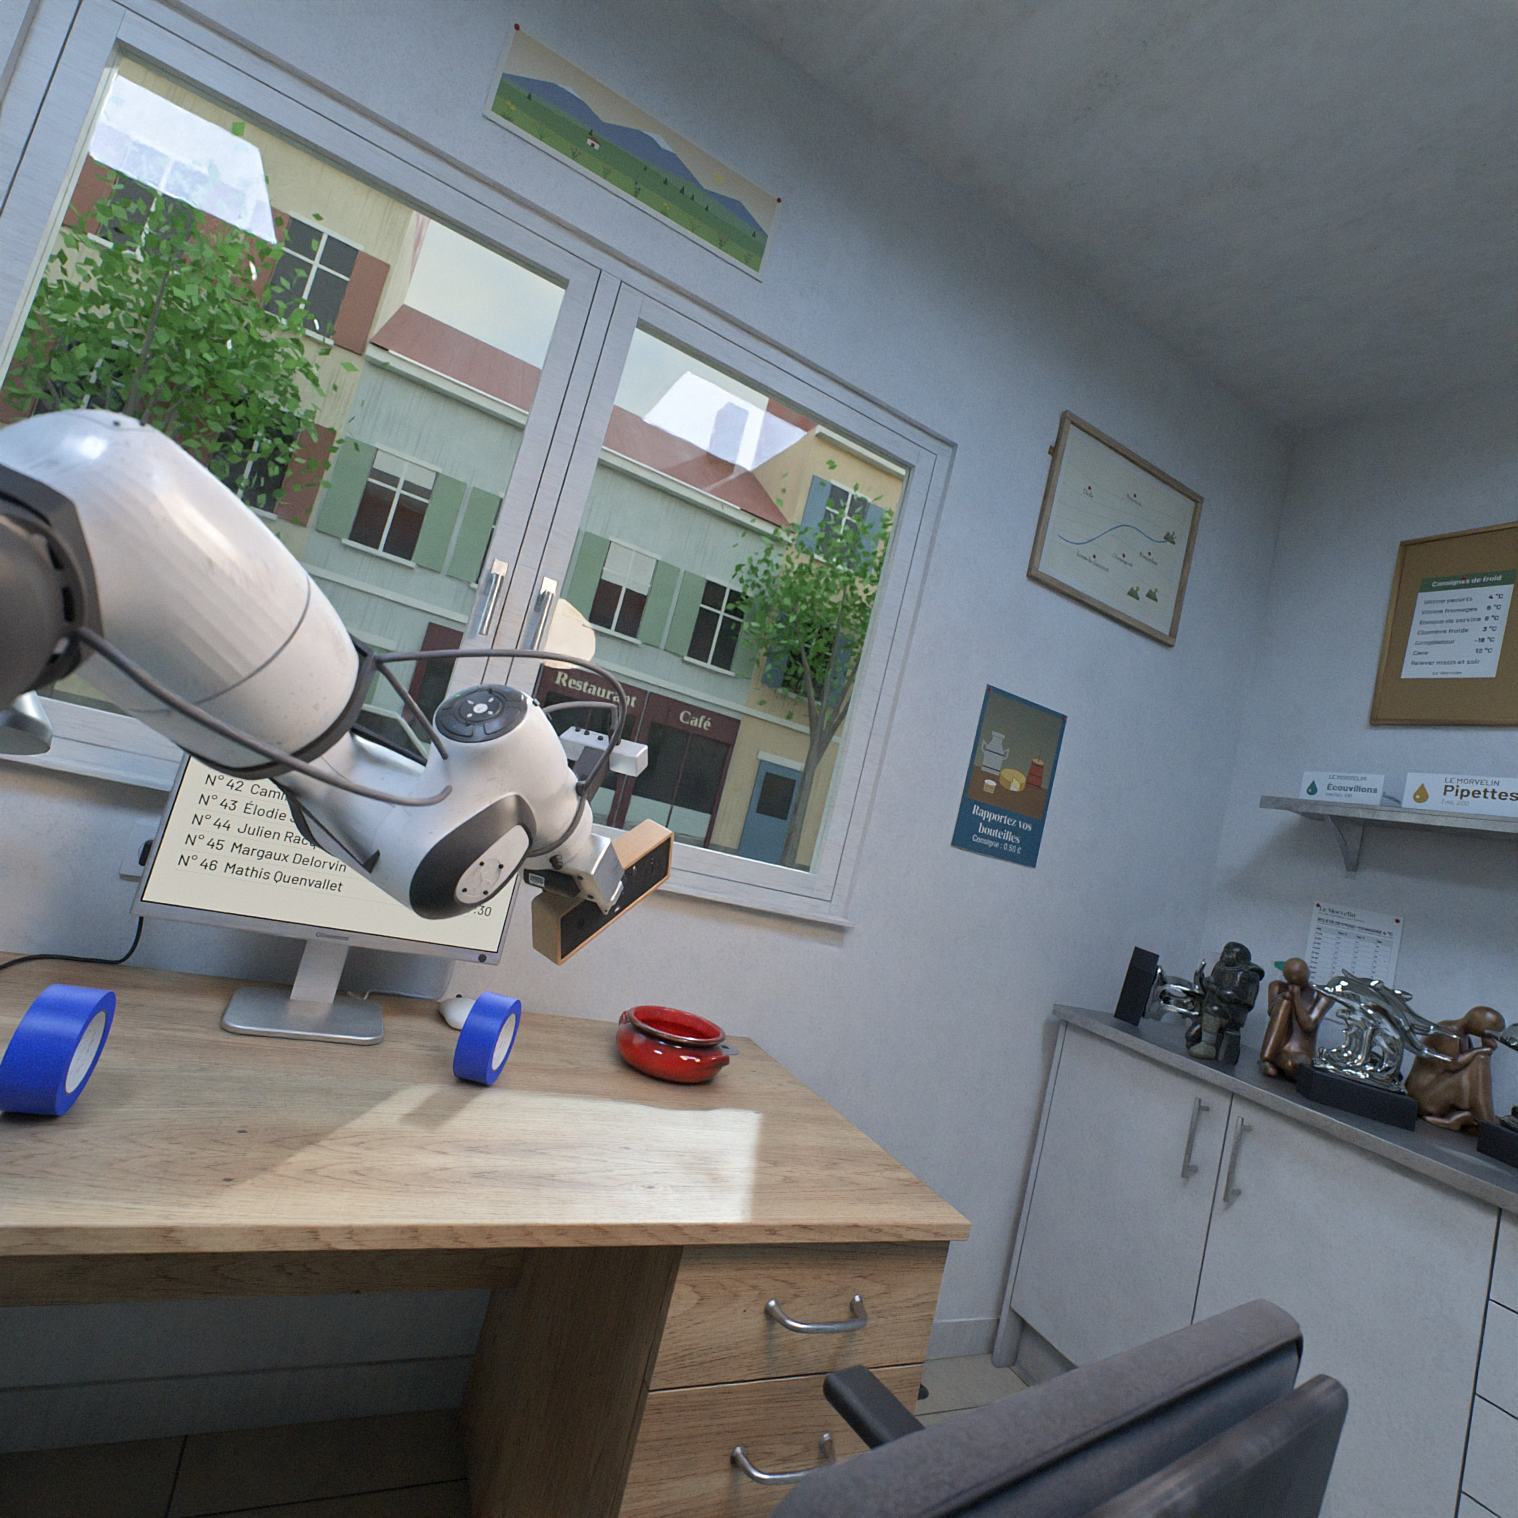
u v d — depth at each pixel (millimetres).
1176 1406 383
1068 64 1599
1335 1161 1503
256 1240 703
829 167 1786
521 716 603
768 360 1749
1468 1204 1328
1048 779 2118
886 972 1899
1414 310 1970
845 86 1766
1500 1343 1254
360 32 1364
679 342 1668
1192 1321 1648
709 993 1693
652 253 1605
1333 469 2458
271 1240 708
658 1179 972
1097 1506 331
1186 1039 1853
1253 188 1760
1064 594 2133
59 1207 661
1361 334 2086
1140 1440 359
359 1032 1158
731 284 1684
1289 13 1416
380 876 587
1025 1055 2107
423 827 576
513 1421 1198
